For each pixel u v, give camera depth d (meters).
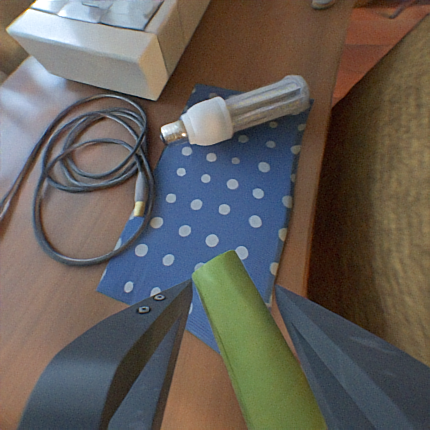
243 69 0.283
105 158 0.248
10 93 0.317
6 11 0.612
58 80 0.320
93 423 0.052
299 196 0.200
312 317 0.081
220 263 0.112
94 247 0.204
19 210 0.232
